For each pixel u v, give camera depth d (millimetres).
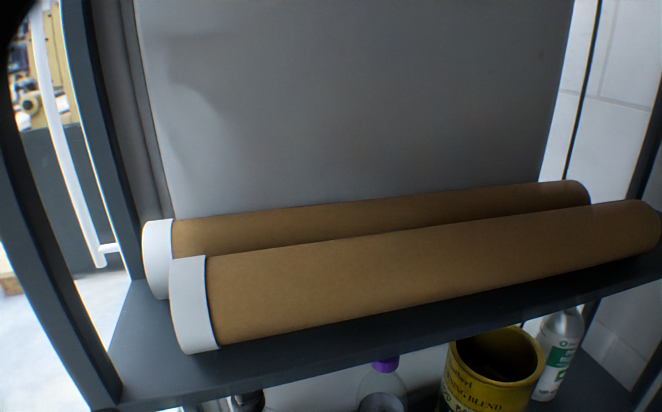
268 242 298
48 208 965
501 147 429
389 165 392
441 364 602
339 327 282
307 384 516
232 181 344
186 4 262
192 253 280
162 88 286
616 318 636
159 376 234
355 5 304
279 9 287
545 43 381
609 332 654
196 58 284
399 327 283
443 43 346
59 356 182
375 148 377
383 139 375
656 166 525
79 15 220
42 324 170
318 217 316
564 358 533
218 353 255
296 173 361
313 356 255
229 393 236
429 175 415
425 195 361
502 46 367
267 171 351
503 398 427
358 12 308
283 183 362
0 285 970
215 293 226
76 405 692
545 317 544
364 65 333
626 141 568
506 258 292
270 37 295
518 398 431
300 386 513
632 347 608
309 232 309
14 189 138
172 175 322
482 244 288
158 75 280
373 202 342
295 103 329
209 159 327
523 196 382
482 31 352
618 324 633
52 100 289
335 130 354
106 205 291
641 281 356
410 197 355
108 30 252
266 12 285
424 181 416
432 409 575
